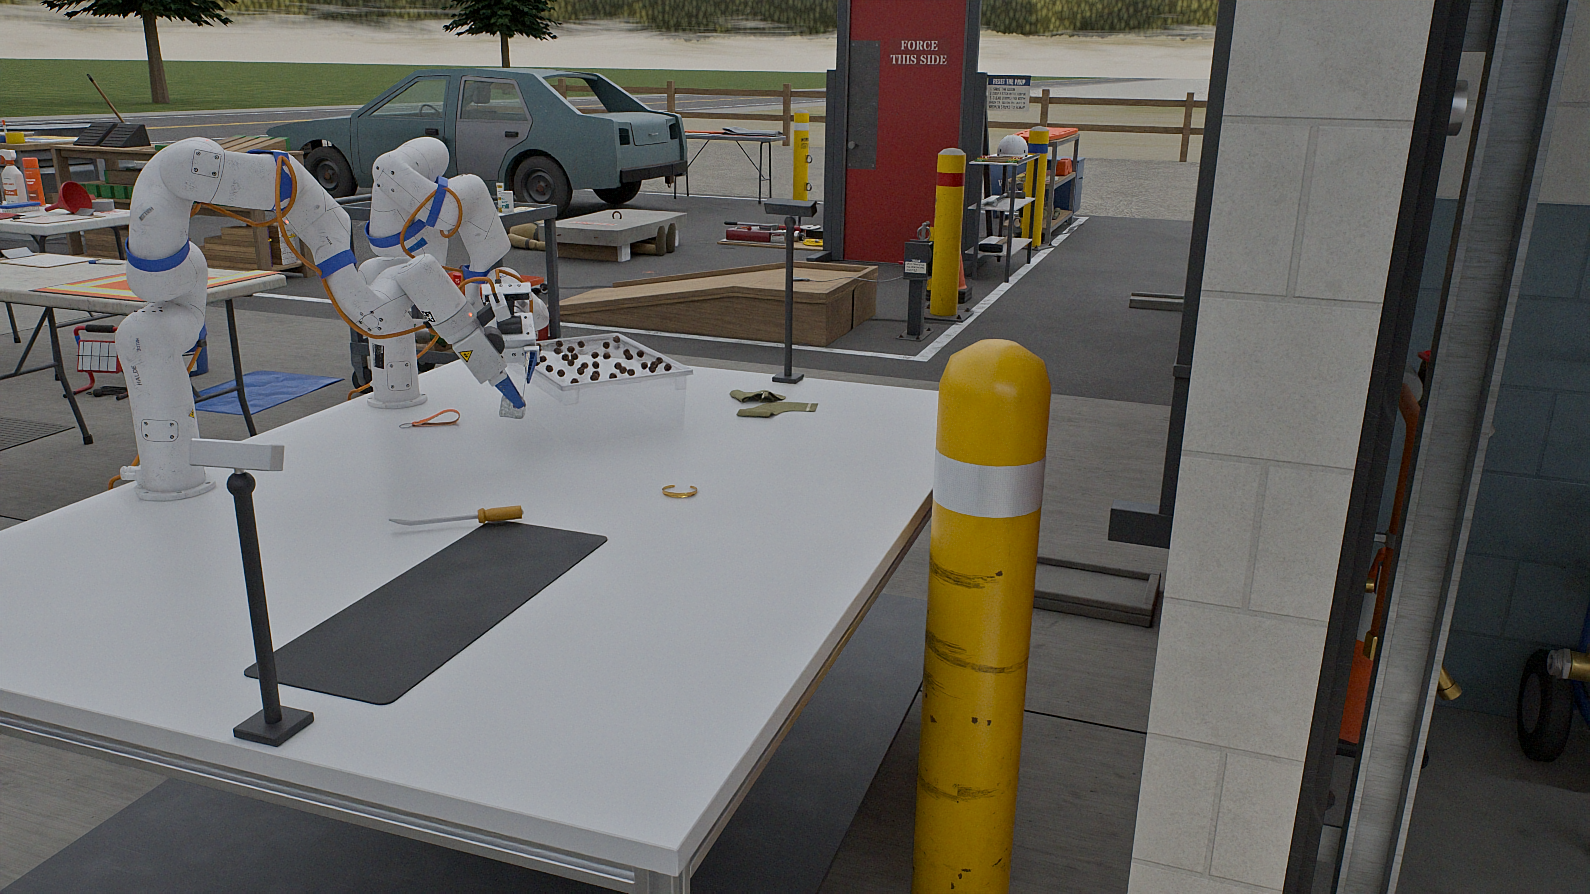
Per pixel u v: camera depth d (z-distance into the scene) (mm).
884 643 2685
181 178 1809
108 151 8101
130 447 4680
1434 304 2672
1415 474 1465
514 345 2232
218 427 4950
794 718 1493
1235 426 1467
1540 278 2586
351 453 2252
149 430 1972
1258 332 1427
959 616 1825
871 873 2280
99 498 2011
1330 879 2285
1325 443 1437
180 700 1380
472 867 1917
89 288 3885
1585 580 2728
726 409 2580
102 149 8113
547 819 1176
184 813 2042
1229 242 1409
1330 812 2492
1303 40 1322
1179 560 1540
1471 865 2332
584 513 1972
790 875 1911
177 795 2091
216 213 7985
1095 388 5786
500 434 2381
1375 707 1564
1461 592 2828
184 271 1941
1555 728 2572
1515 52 1342
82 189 5750
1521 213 1363
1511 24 1336
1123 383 5888
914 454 2301
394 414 2503
